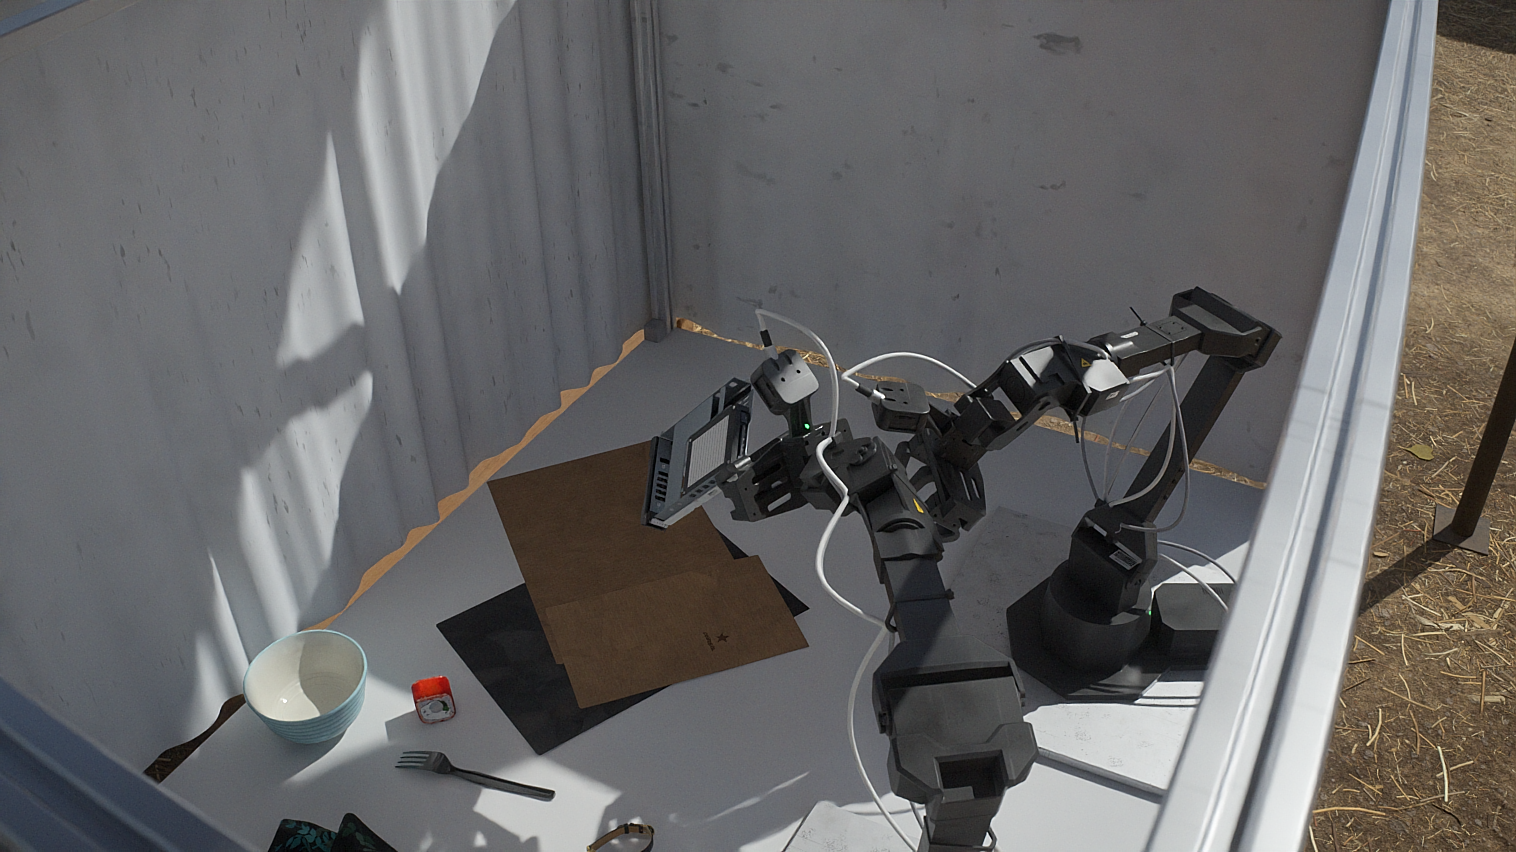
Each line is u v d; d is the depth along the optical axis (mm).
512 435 1880
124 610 1294
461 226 1657
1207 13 1468
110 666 1301
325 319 1472
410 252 1577
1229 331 1283
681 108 1944
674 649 1542
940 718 845
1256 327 1298
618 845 1310
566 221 1850
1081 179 1679
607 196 1922
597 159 1868
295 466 1469
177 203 1228
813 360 3380
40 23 677
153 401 1259
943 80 1690
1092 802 1335
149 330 1244
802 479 1138
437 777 1385
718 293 2081
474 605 1613
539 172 1790
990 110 1689
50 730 256
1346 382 367
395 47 1434
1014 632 1521
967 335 1912
